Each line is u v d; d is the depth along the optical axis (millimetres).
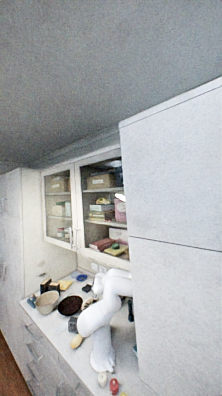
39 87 772
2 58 605
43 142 1533
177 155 407
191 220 382
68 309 1017
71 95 844
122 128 531
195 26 520
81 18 481
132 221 499
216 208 348
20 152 1825
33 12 460
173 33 539
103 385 597
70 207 1200
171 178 417
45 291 1176
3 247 1482
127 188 514
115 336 809
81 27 507
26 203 1235
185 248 391
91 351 736
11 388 1088
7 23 486
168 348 417
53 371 823
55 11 460
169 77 744
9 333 1329
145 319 464
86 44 564
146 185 467
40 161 2194
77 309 1013
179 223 401
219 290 343
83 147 1557
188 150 389
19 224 1196
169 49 599
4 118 1050
